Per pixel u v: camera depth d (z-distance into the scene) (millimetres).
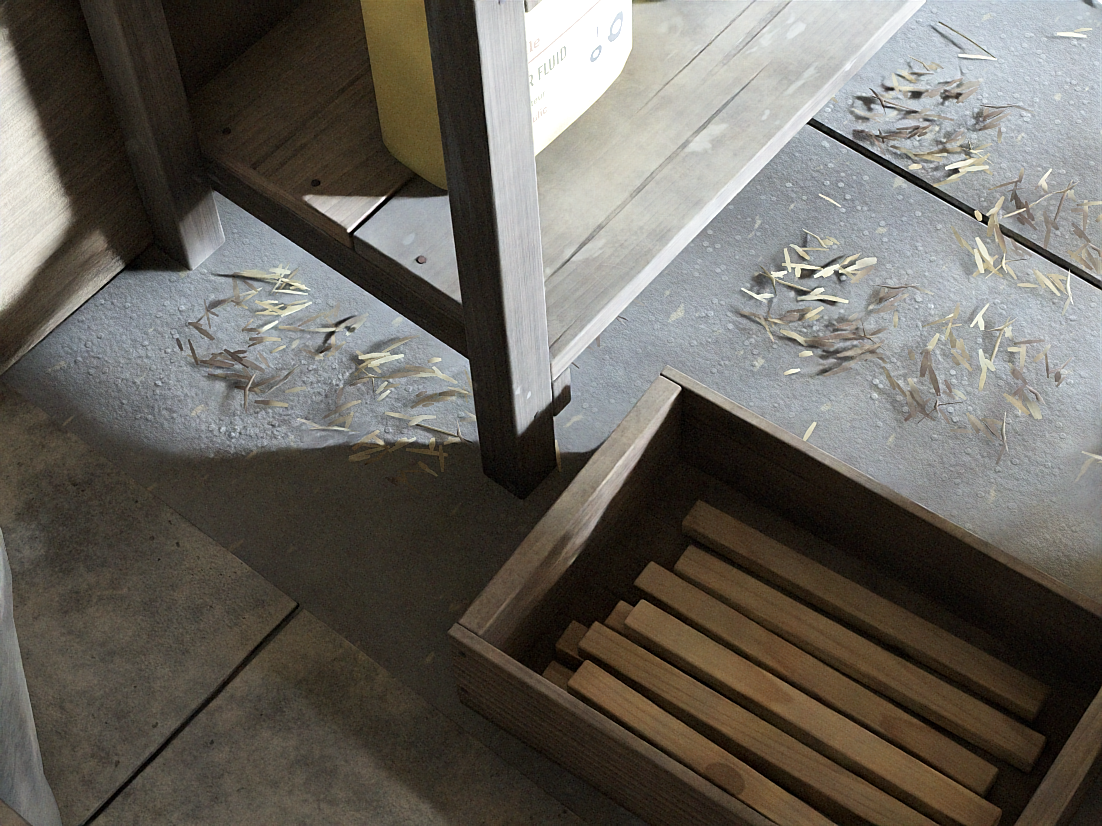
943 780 1285
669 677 1330
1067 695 1350
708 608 1375
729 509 1436
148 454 1490
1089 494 1442
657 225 1433
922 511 1324
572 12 1393
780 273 1553
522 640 1358
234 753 1354
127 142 1486
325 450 1486
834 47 1517
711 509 1417
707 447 1423
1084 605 1283
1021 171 1599
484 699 1336
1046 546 1421
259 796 1337
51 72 1400
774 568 1390
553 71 1416
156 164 1478
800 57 1513
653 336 1529
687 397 1391
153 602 1417
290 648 1394
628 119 1487
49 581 1429
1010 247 1562
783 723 1318
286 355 1533
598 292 1404
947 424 1478
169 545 1441
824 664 1350
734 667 1332
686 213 1438
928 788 1282
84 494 1467
